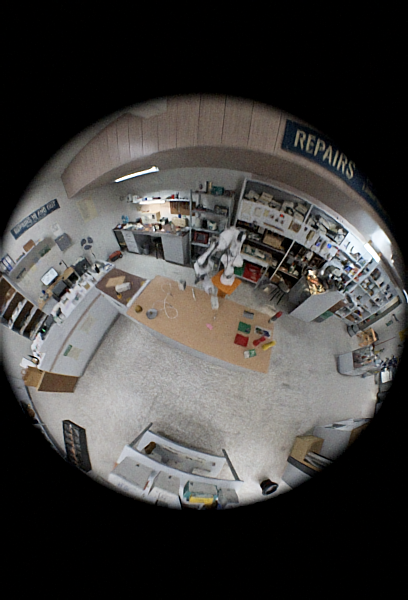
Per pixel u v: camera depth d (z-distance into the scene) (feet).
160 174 5.280
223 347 3.230
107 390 3.957
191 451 2.380
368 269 2.908
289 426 3.106
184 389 4.624
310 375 4.726
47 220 2.633
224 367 5.119
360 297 4.507
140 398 4.096
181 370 5.158
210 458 2.169
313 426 2.644
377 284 2.652
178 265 9.579
